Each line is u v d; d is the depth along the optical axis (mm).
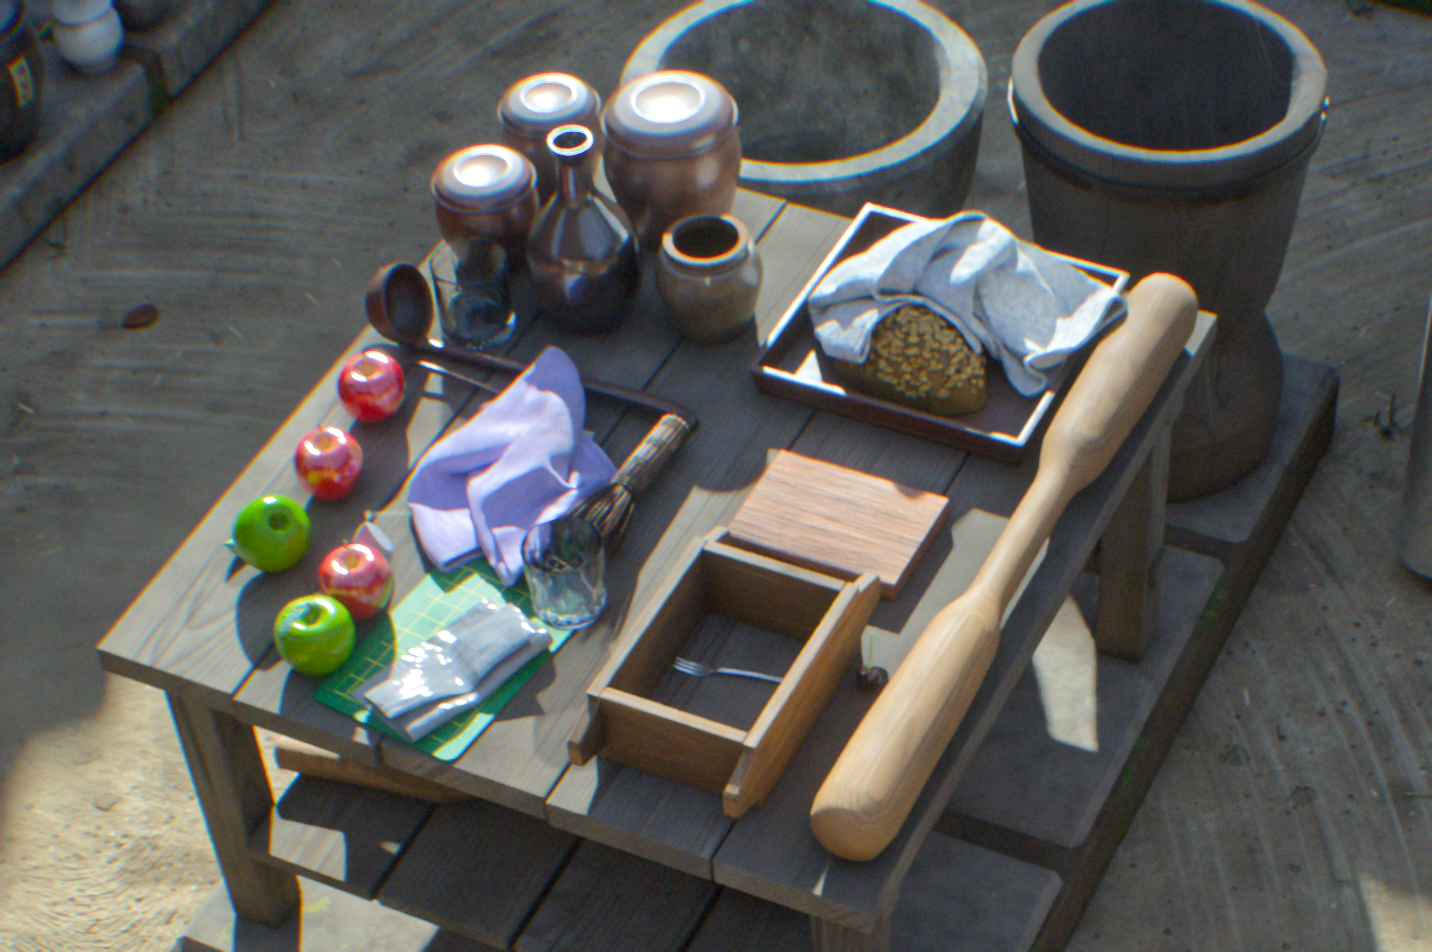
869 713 2714
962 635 2754
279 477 3009
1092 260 3373
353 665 2835
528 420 3019
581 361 3118
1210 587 3581
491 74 4448
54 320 4093
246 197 4263
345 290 4121
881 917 2745
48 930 3397
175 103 4420
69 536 3812
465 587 2900
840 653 2788
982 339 3048
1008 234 3070
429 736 2777
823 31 3648
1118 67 3455
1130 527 3315
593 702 2698
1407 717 3597
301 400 3973
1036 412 3002
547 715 2797
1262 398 3608
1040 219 3408
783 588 2804
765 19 3627
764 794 2714
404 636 2859
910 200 3448
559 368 3048
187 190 4278
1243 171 3230
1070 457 2920
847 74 3688
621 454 3024
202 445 3919
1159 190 3237
